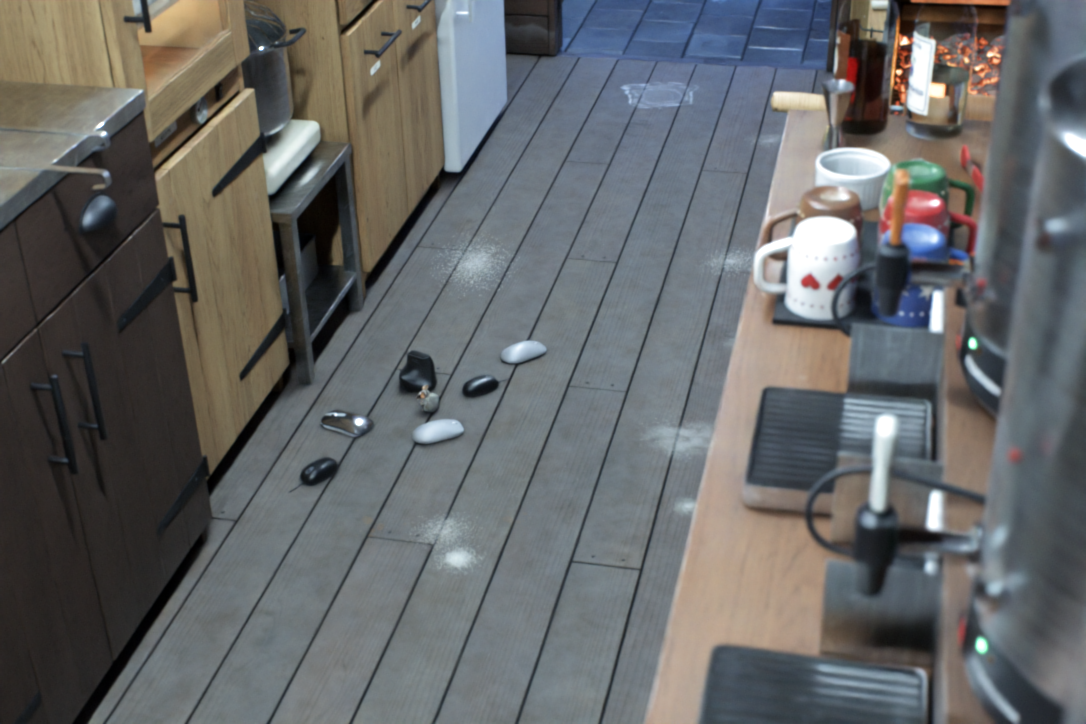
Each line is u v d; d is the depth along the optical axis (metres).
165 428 2.631
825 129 2.090
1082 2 1.057
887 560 0.974
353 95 3.436
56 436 2.273
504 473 3.061
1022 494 0.875
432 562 2.822
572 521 2.919
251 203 3.034
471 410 3.264
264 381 3.189
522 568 2.801
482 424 3.217
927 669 1.171
